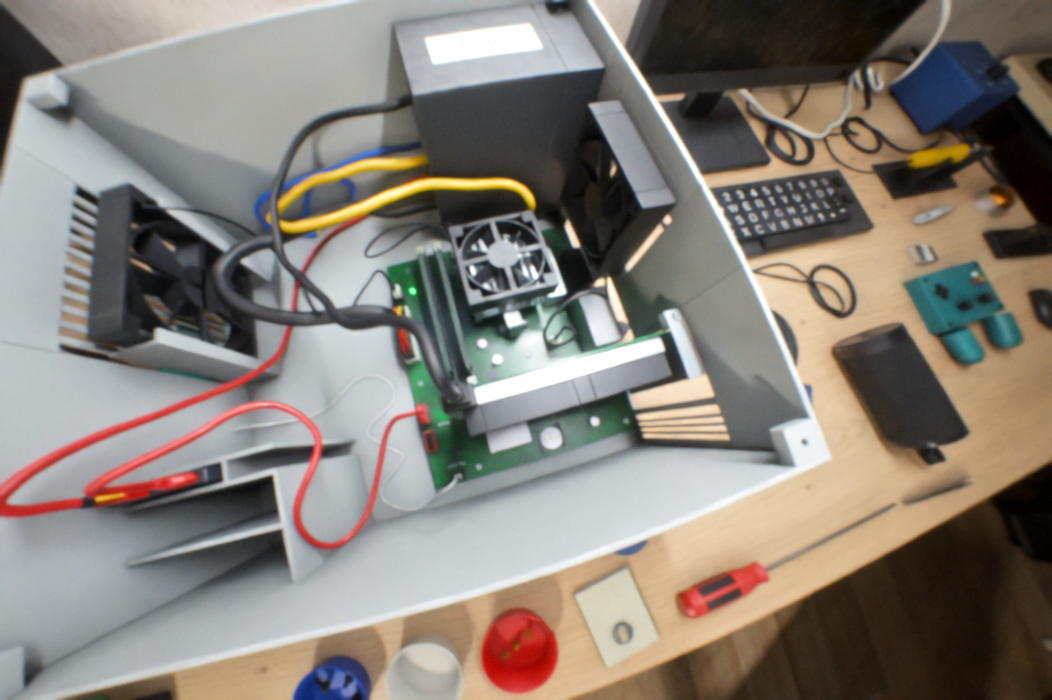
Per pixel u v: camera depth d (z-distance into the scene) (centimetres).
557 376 18.9
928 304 33.3
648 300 22.2
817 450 11.8
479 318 28.4
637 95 16.5
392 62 21.0
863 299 34.6
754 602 26.9
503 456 28.1
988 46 48.5
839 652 89.6
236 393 27.5
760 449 15.3
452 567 12.9
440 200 26.7
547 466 28.8
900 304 34.7
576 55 18.3
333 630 9.9
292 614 11.6
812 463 11.7
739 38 25.3
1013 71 49.8
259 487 27.1
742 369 15.3
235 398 27.2
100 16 22.1
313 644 25.1
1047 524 85.0
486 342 30.3
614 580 26.6
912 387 26.3
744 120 38.6
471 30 18.6
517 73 17.7
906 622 91.9
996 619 92.6
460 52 18.0
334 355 30.3
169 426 20.0
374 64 20.7
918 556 96.9
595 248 24.9
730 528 28.4
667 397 31.0
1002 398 32.5
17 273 13.4
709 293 16.2
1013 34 46.7
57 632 11.7
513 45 18.3
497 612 26.3
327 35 18.2
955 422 24.9
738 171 37.9
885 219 37.6
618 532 11.7
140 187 21.4
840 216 34.6
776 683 87.3
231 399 26.6
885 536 28.5
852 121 41.3
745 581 25.3
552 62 18.1
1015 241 35.3
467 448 28.2
